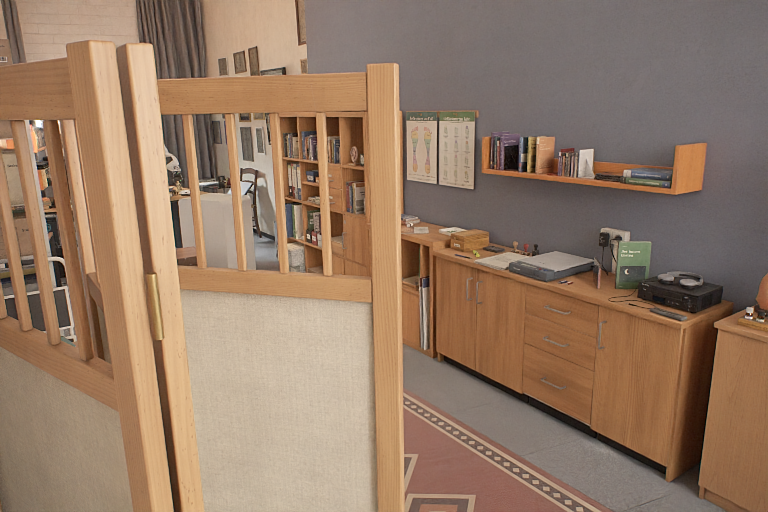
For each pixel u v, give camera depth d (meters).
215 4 7.920
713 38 2.528
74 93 0.475
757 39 2.390
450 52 3.882
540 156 3.178
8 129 3.093
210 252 5.248
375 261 0.830
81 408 0.622
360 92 0.779
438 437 2.984
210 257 5.262
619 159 2.987
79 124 0.481
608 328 2.713
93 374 0.569
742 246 2.564
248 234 5.396
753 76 2.423
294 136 5.262
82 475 0.659
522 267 3.085
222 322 0.935
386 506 0.927
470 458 2.801
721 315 2.583
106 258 0.501
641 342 2.583
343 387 0.905
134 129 0.487
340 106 0.791
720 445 2.363
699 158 2.606
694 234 2.730
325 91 0.791
